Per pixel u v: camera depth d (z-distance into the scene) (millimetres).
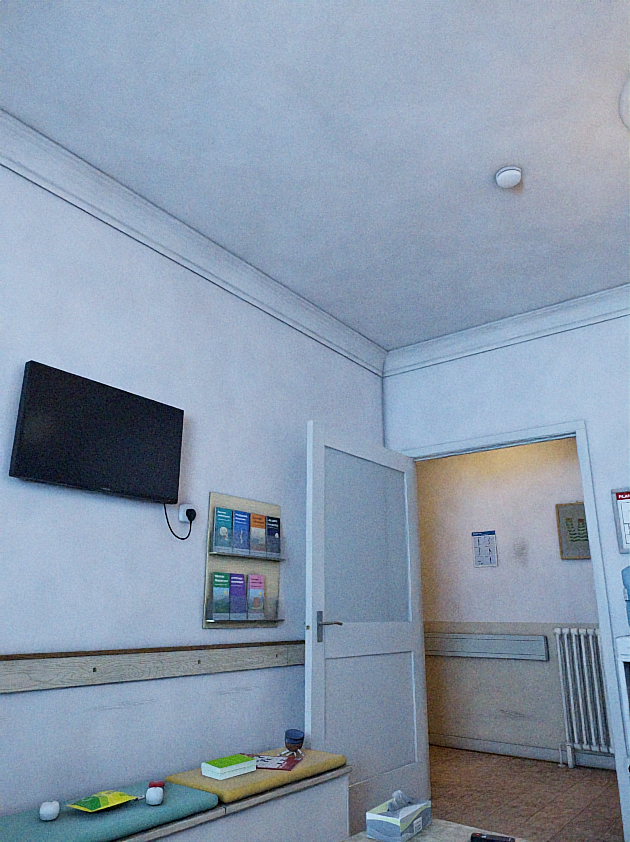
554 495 5009
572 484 4942
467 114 2273
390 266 3282
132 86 2159
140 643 2474
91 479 2339
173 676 2554
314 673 2980
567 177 2599
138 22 1922
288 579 3261
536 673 4774
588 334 3622
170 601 2628
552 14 1887
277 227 2953
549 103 2220
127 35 1966
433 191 2693
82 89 2172
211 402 3035
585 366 3590
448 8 1871
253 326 3398
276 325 3567
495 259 3210
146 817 1880
